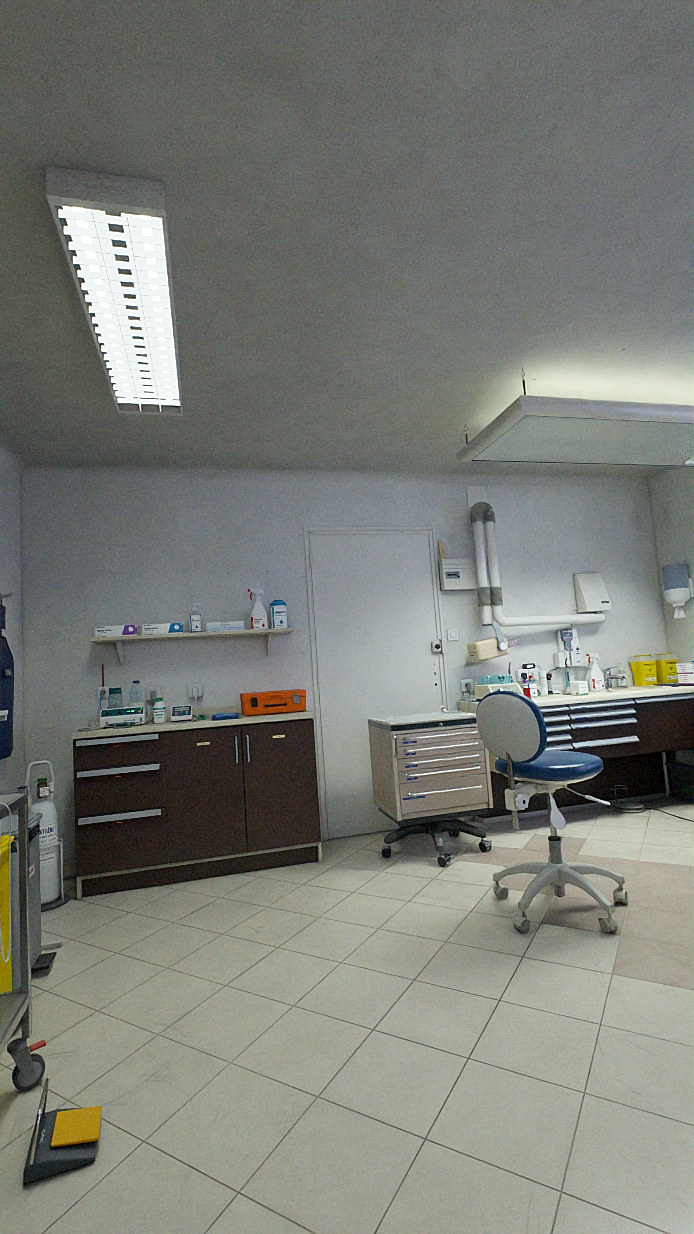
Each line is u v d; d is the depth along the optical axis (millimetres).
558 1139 1282
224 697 3629
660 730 3793
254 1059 1622
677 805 3942
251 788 3192
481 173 1618
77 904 2887
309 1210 1154
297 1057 1617
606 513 4478
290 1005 1877
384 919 2469
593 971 1951
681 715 3846
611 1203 1124
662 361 2745
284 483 3873
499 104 1421
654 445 3239
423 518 4094
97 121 1394
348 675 3840
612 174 1652
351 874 3043
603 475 4436
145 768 3044
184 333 2264
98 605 3506
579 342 2527
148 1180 1250
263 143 1481
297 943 2304
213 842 3114
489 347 2517
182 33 1217
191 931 2483
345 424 3200
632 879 2716
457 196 1692
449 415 3177
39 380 2532
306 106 1392
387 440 3466
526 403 2646
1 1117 1466
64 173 1510
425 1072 1522
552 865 2453
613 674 4339
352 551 3939
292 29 1224
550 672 4211
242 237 1792
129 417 2939
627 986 1850
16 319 2109
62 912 2796
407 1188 1187
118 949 2360
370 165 1568
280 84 1336
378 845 3511
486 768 3260
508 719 2355
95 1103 1493
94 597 3505
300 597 3817
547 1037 1629
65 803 3348
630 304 2276
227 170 1552
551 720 3578
